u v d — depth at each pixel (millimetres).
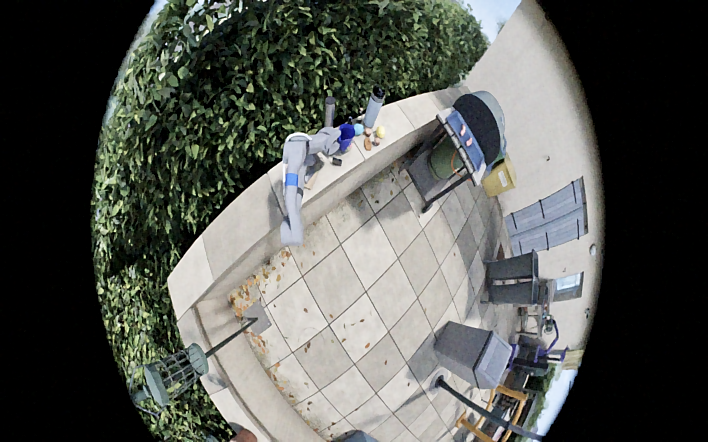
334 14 450
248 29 312
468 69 1539
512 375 1176
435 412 1078
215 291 773
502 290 1172
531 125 826
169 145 272
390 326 1251
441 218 1575
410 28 606
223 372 536
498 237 1806
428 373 1196
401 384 1137
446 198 1654
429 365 1217
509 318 1576
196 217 663
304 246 1259
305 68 601
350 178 1090
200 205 655
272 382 950
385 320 1256
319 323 1159
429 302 1359
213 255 623
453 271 1478
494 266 1409
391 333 1240
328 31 469
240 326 1006
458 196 1711
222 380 471
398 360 1191
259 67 468
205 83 324
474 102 592
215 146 634
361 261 1324
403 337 1247
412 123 1044
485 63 1107
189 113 306
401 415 1047
